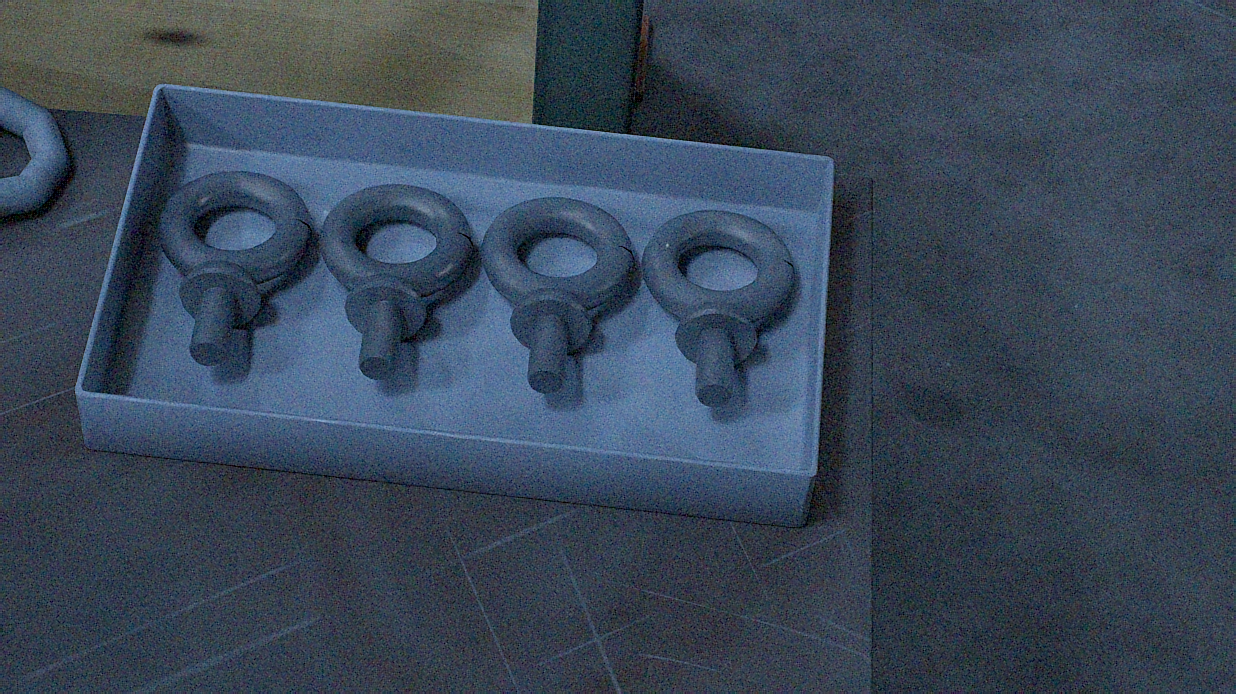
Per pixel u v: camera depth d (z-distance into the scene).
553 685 1.046
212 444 1.085
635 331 1.148
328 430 1.069
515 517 1.091
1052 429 2.070
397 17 1.998
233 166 1.189
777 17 2.314
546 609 1.066
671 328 1.150
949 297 2.142
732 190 1.185
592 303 1.134
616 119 1.320
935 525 2.011
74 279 1.150
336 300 1.148
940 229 2.183
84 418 1.079
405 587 1.068
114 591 1.059
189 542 1.075
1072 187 2.219
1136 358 2.117
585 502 1.094
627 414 1.122
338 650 1.050
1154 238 2.191
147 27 1.977
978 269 2.161
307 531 1.081
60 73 1.945
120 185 1.182
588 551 1.084
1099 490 2.039
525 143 1.173
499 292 1.142
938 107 2.263
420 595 1.067
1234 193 2.226
